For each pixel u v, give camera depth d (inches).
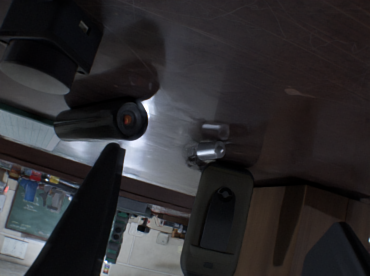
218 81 8.15
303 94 7.65
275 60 6.59
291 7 4.99
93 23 6.88
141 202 76.68
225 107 9.64
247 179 15.89
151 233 404.79
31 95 13.39
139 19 6.36
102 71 9.27
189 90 9.11
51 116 16.15
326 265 2.66
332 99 7.50
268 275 15.99
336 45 5.58
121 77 9.37
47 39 5.90
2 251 348.75
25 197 182.43
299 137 10.46
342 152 10.77
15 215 357.85
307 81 7.03
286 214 16.30
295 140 10.82
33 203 365.90
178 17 6.01
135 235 397.78
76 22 6.38
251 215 19.17
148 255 399.86
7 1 6.72
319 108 8.12
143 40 7.11
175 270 407.56
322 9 4.84
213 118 10.78
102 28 7.00
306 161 12.81
